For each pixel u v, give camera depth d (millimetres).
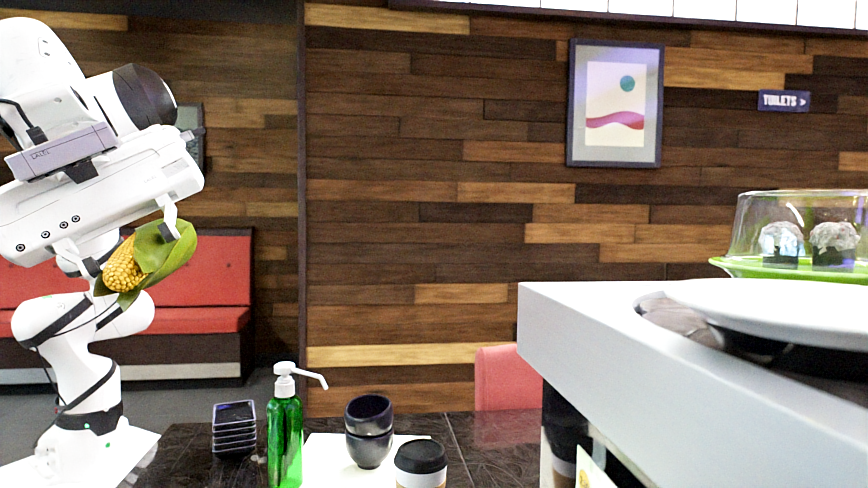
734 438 208
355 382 2509
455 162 2504
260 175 3536
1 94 553
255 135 3513
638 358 281
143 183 553
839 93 2760
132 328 1140
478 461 816
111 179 548
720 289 323
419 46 2442
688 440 238
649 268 2676
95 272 524
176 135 595
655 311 382
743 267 423
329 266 2452
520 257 2580
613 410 309
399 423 958
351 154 2433
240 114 3491
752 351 248
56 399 1105
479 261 2553
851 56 2751
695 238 2701
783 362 237
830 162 2778
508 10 2409
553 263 2603
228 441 801
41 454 1091
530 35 2512
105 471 1093
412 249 2503
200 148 3439
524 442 885
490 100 2502
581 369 354
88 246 1047
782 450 184
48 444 1100
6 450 2355
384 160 2457
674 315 368
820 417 176
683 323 342
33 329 1006
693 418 234
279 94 3514
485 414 1005
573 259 2619
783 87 2708
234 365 3157
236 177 3515
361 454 762
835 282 389
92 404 1081
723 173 2696
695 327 330
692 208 2685
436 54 2456
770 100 2699
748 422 201
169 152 571
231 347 3148
